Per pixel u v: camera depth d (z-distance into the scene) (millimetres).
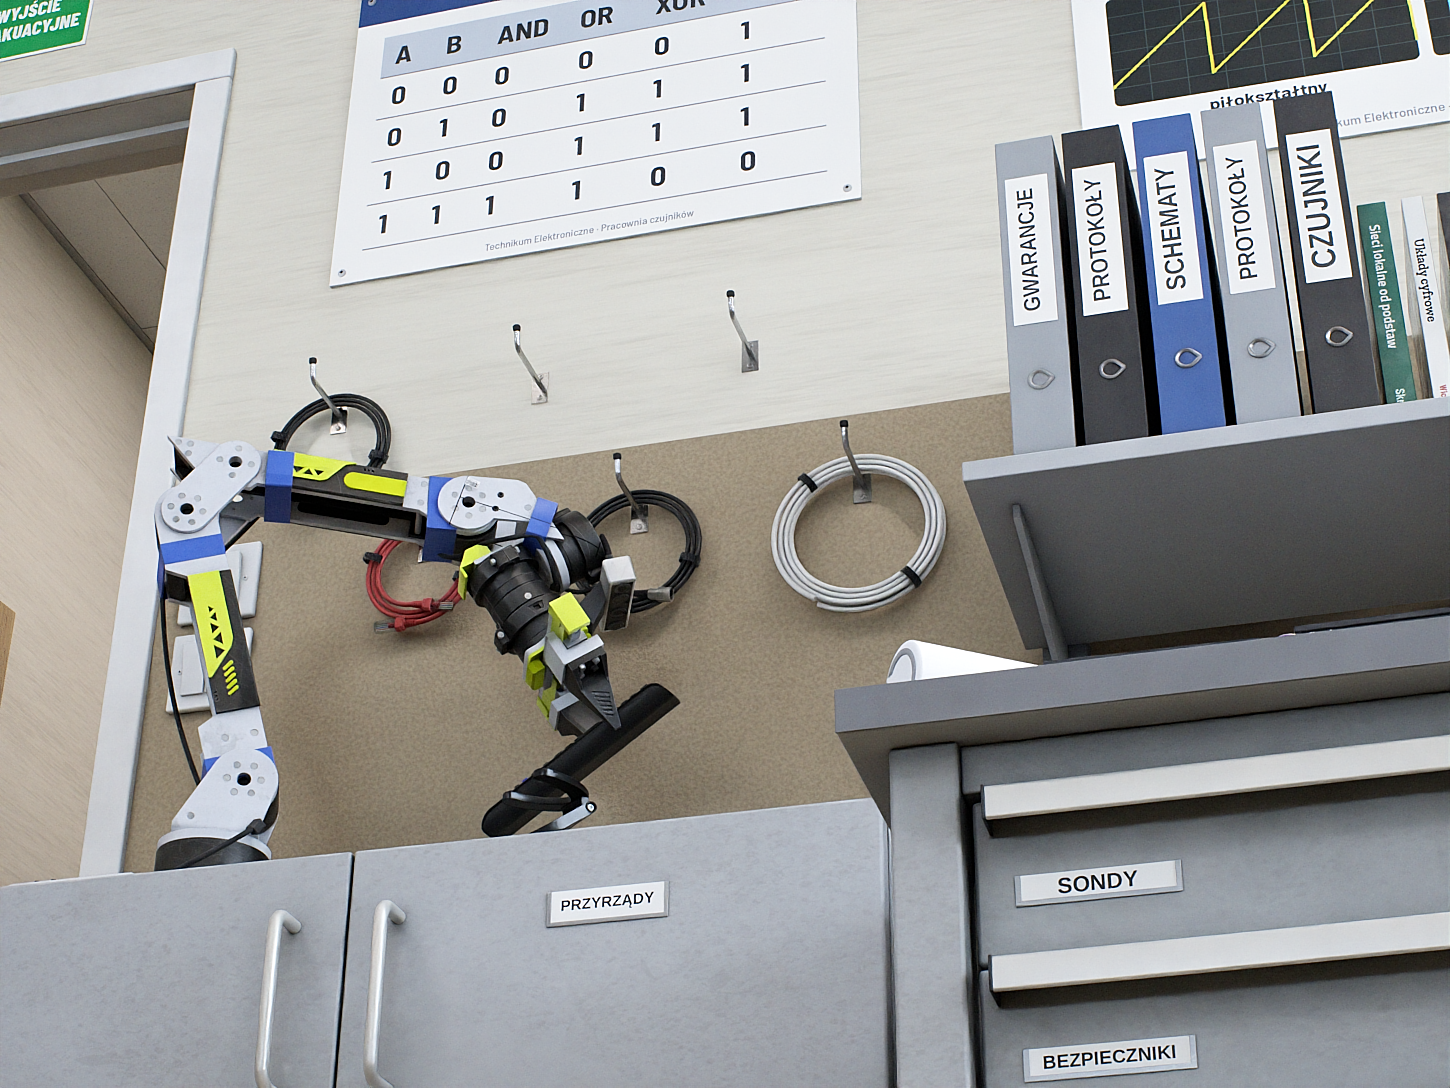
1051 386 1954
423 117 2735
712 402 2445
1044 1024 1309
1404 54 2413
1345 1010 1268
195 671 2443
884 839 1678
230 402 2619
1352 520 1977
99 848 2376
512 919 1720
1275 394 1894
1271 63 2452
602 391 2489
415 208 2672
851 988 1627
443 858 1759
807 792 2210
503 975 1701
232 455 2152
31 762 4365
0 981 1811
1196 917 1315
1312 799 1329
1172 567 2047
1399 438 1868
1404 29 2428
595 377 2500
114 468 4814
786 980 1642
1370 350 1890
